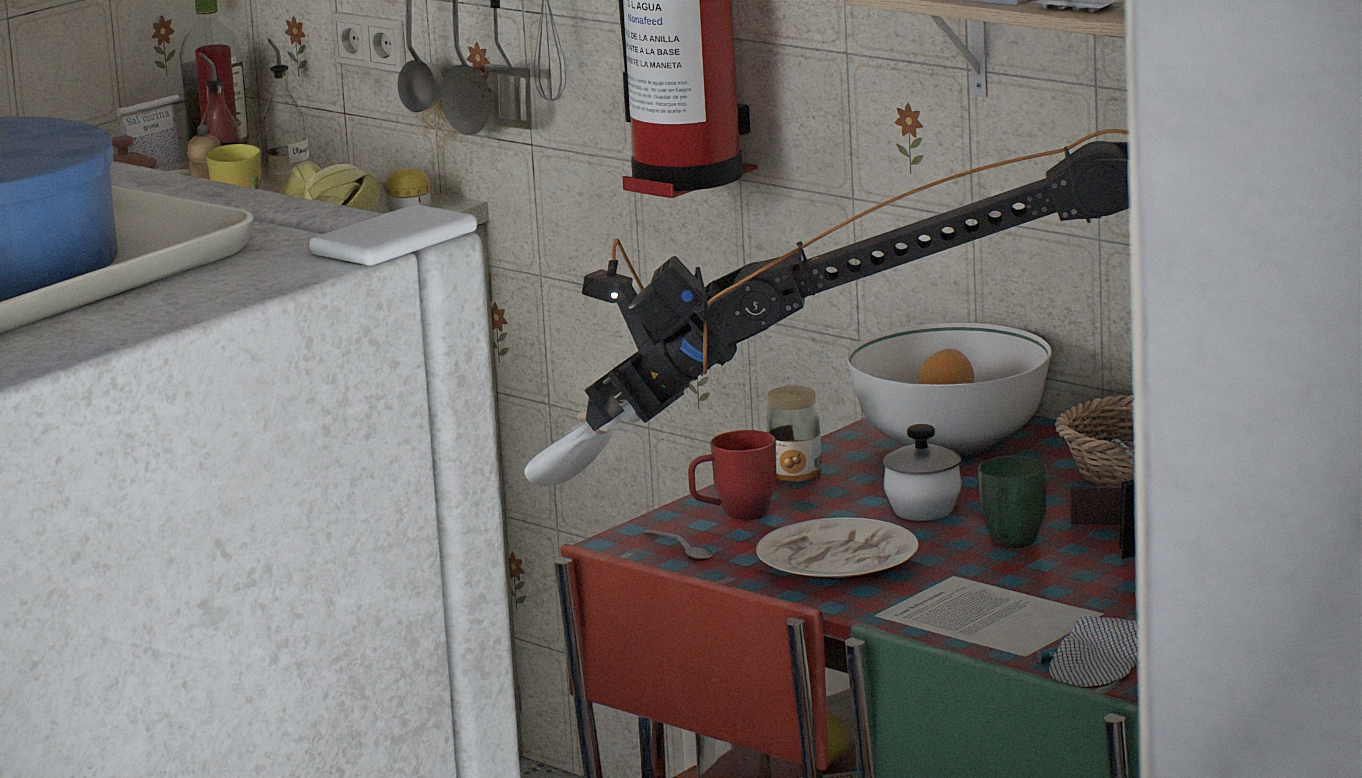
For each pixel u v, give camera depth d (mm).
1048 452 4391
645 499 5105
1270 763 906
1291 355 873
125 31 5434
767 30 4726
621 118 4960
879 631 3707
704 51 4647
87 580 2103
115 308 2190
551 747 5381
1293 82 854
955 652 3636
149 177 2511
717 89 4669
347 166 5102
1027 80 4433
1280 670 897
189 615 2166
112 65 5424
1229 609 904
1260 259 873
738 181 4828
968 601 3925
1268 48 857
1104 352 4446
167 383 2128
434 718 2338
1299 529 883
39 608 2079
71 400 2075
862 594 3971
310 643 2245
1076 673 3695
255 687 2215
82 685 2111
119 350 2103
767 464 4215
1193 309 891
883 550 4084
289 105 5468
